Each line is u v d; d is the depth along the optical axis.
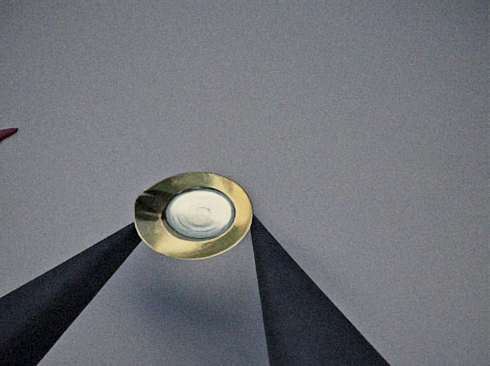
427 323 0.110
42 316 0.051
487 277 0.122
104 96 0.154
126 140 0.141
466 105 0.175
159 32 0.186
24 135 0.138
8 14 0.182
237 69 0.174
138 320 0.103
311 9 0.214
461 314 0.113
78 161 0.133
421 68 0.190
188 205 0.120
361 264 0.120
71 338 0.098
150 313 0.104
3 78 0.155
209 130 0.149
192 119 0.151
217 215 0.119
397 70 0.186
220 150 0.143
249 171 0.138
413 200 0.138
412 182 0.143
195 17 0.197
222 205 0.121
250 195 0.132
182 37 0.185
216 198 0.122
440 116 0.168
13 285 0.105
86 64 0.165
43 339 0.051
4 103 0.146
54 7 0.189
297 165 0.142
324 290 0.113
